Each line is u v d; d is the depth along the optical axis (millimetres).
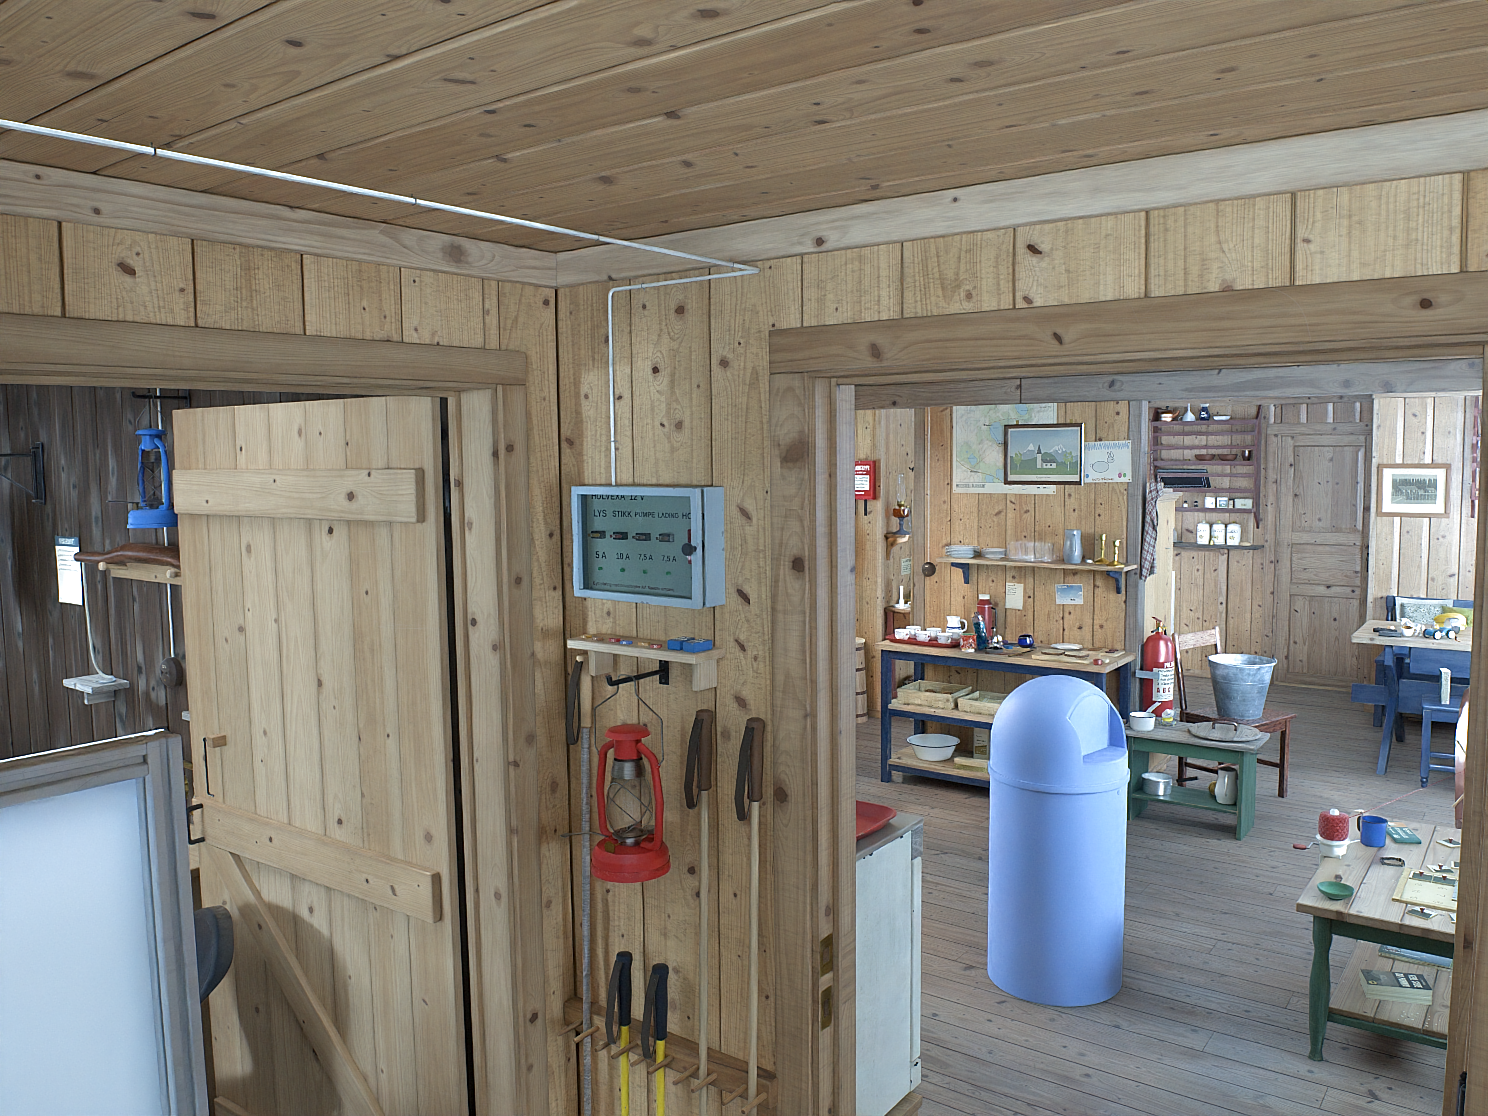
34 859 910
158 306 1527
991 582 6265
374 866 2234
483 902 2129
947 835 5394
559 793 2181
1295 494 8493
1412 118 1262
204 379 1636
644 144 1363
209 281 1585
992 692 6173
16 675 3825
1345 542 8298
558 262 2081
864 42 1024
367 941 2305
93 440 3326
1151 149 1403
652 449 2006
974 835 5388
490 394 2005
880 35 1007
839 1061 1921
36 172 1376
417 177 1510
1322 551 8406
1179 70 1104
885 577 7747
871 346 1709
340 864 2299
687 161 1447
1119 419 5769
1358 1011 3308
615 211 1741
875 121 1278
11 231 1375
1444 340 1275
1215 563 8858
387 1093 2312
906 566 7974
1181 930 4277
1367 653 7668
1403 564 7502
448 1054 2186
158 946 973
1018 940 3758
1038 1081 3266
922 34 1005
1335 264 1337
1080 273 1524
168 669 3084
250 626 2456
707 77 1118
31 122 1216
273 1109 2573
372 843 2267
